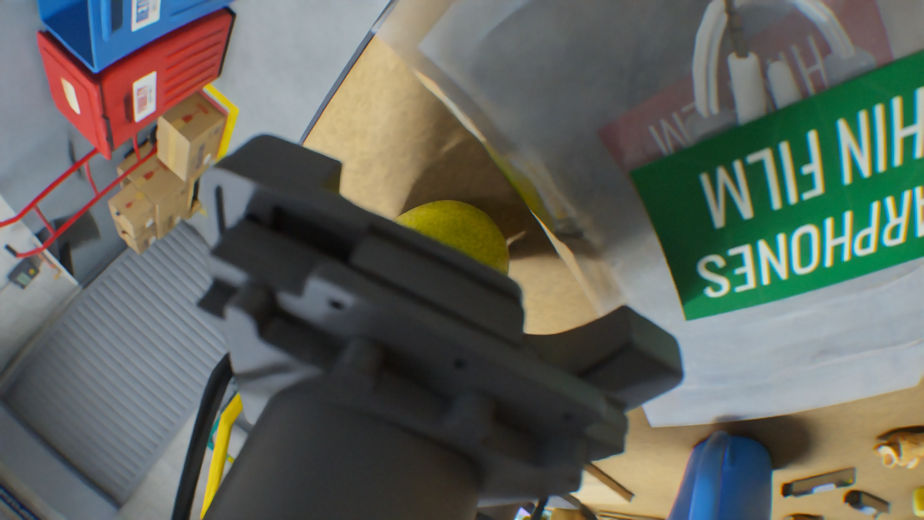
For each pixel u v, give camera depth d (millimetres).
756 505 96
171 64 985
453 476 59
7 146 955
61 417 2194
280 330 59
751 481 107
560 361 75
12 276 1494
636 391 60
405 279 51
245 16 1035
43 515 1944
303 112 1273
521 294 53
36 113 981
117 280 2579
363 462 56
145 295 2662
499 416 55
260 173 56
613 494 266
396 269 52
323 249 63
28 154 1095
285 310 57
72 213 1725
